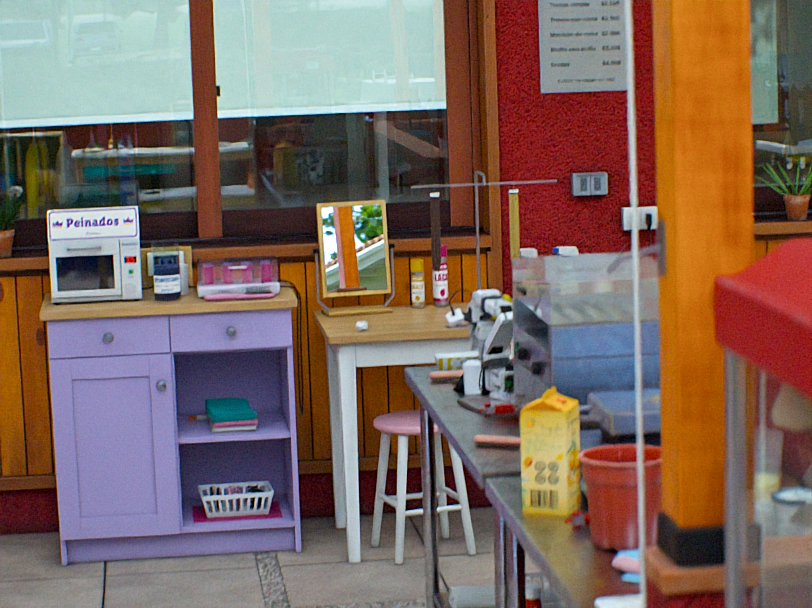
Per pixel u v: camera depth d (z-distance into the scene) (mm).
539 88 7567
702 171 2644
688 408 2684
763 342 2360
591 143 7619
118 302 7092
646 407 4079
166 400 7045
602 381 4449
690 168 2642
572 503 4019
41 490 7536
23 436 7487
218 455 7531
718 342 2554
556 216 7639
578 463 4052
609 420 4051
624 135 7630
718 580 2702
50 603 6644
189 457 7519
